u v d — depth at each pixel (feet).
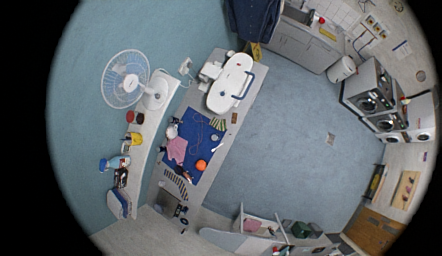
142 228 1.913
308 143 6.340
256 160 6.207
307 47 5.190
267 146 6.324
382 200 3.427
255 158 6.224
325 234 5.081
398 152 3.984
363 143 6.276
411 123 2.473
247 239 2.880
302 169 6.107
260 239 2.887
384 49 2.935
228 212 5.683
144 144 1.888
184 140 3.579
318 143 6.334
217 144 3.578
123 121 1.744
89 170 0.827
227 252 2.727
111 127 1.441
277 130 6.455
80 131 0.682
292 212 5.647
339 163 6.106
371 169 5.891
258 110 6.615
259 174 6.086
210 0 2.301
